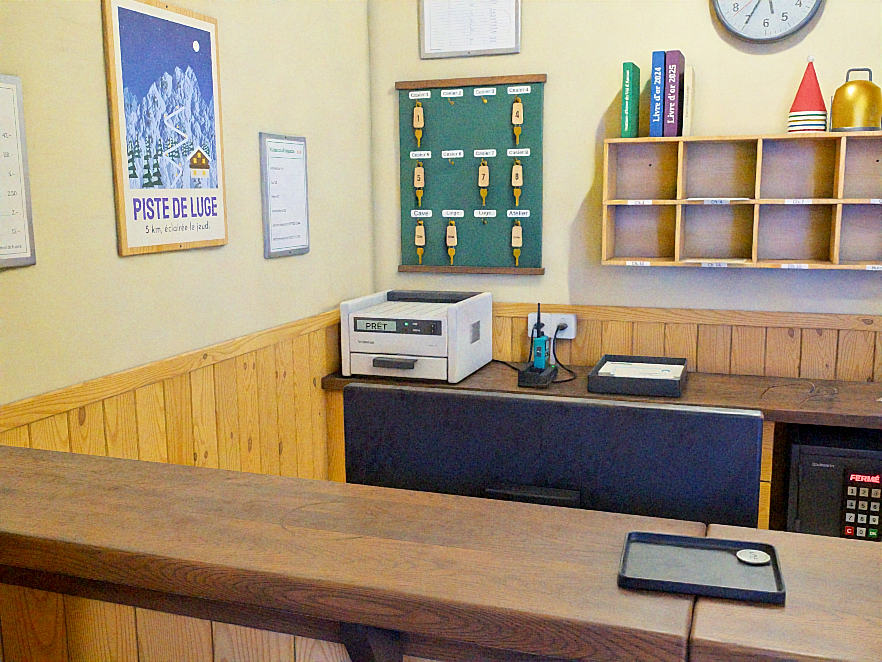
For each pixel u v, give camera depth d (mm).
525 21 2752
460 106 2845
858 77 2469
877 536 2307
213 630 1048
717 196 2639
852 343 2580
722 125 2608
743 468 1068
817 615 781
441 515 1030
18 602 1150
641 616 783
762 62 2545
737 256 2646
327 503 1074
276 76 2393
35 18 1599
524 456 1160
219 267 2182
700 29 2587
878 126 2368
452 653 932
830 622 768
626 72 2513
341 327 2683
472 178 2869
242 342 2282
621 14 2654
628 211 2733
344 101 2787
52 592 1127
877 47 2442
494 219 2866
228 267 2219
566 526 993
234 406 2268
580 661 782
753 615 782
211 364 2160
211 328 2162
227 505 1071
